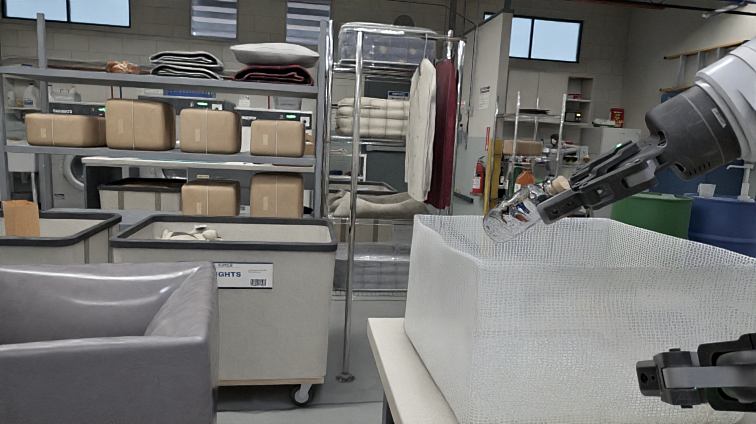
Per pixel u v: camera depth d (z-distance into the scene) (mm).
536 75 6929
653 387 311
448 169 2169
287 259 2026
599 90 7429
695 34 6088
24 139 6442
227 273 2000
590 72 7366
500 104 5002
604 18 7266
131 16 6390
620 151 473
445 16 6792
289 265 2032
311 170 3971
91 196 3868
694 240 3311
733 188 5370
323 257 2046
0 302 1508
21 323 1503
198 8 6561
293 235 2585
